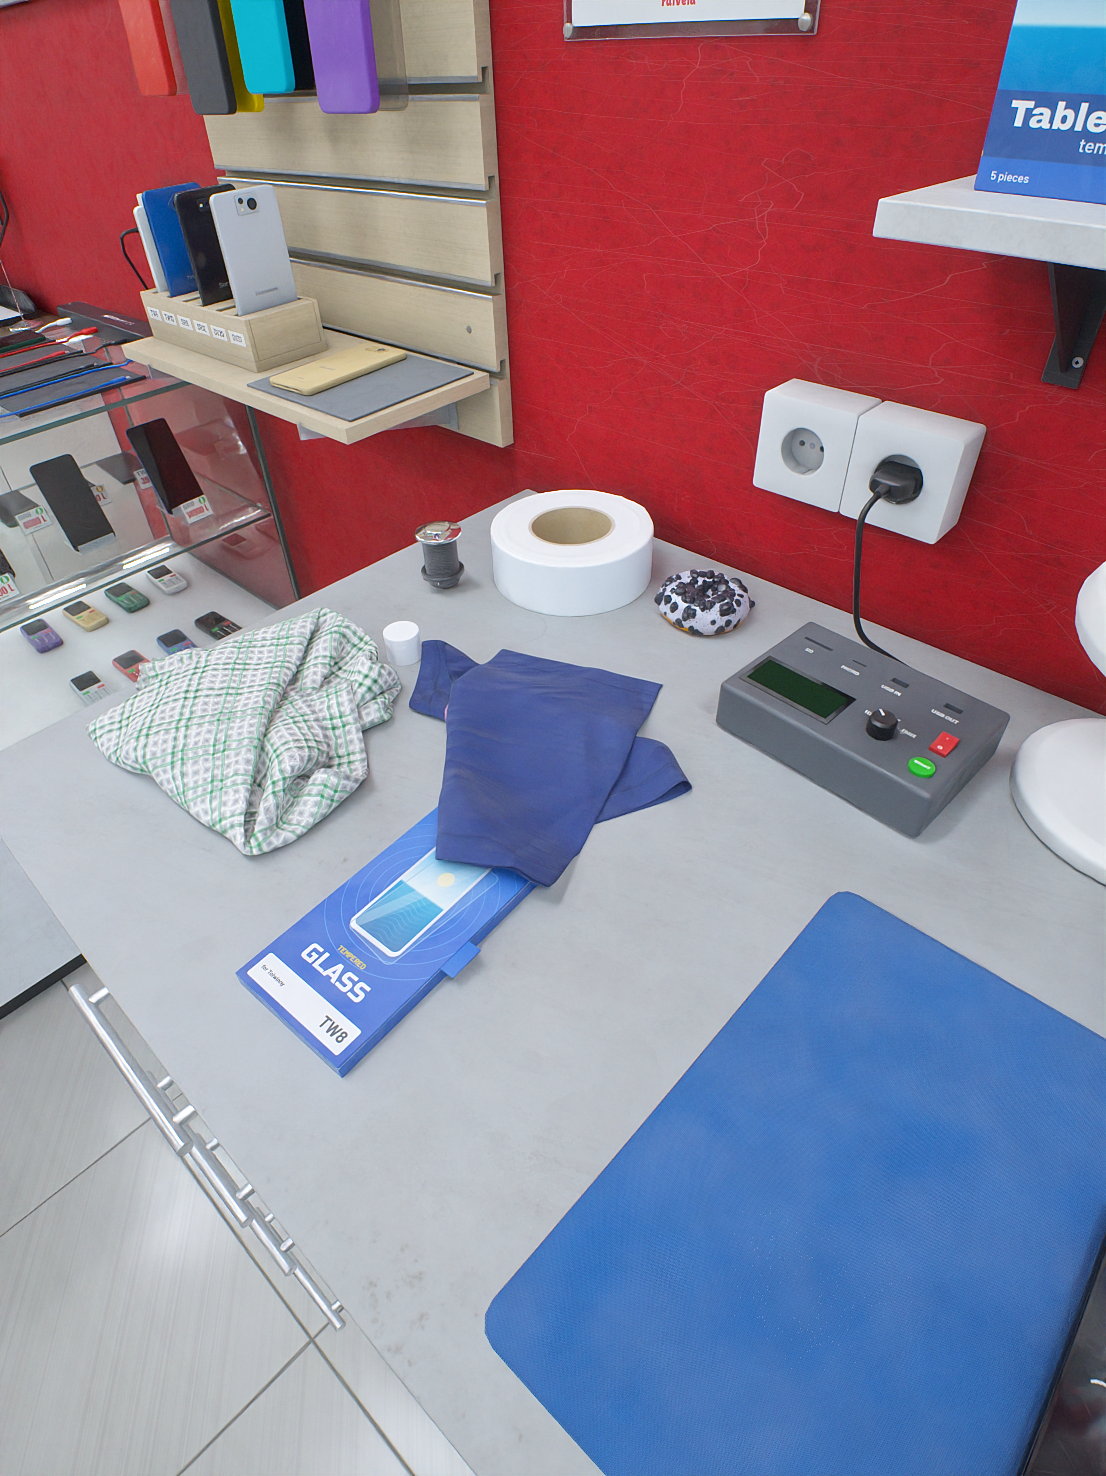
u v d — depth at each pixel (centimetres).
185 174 112.1
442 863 52.0
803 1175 38.0
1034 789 54.1
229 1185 61.3
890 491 59.3
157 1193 121.7
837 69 52.8
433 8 69.1
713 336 69.7
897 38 49.5
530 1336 33.5
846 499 64.4
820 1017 44.1
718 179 62.3
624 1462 30.2
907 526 62.0
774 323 65.3
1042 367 53.7
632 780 58.5
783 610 74.8
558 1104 41.4
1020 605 63.1
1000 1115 39.6
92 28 109.4
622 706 64.7
